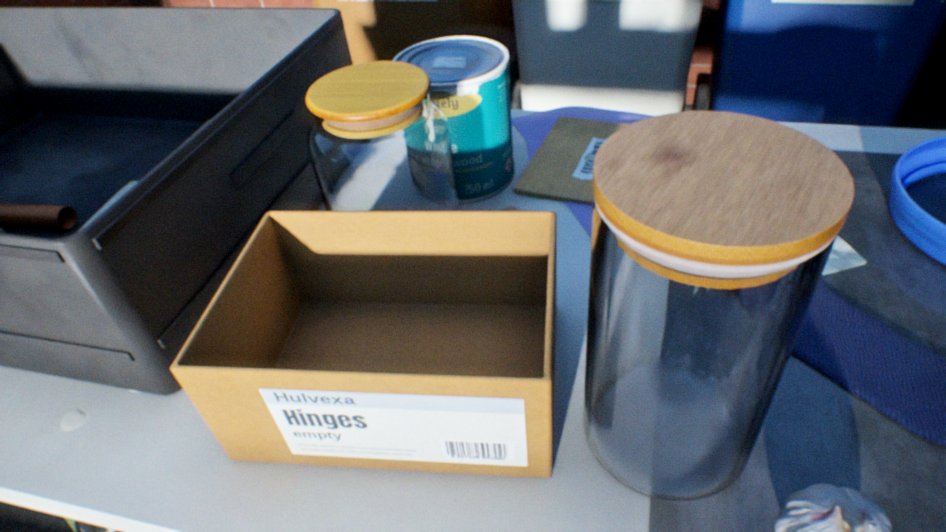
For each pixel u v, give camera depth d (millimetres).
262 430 348
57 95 738
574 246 507
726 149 257
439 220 406
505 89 522
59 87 729
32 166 669
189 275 412
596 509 336
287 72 495
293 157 521
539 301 448
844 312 424
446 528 335
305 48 521
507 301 451
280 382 315
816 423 365
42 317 381
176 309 403
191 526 346
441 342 432
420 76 427
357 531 337
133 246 363
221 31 624
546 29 1465
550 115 678
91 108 739
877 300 435
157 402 415
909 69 1330
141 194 365
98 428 402
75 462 384
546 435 323
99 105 733
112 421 406
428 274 441
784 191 232
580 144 618
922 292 438
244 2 2353
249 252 391
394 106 395
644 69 1481
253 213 474
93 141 703
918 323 417
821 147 253
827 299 434
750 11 1337
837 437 357
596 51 1476
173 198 390
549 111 685
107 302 355
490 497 346
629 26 1417
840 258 470
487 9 1606
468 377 299
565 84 1554
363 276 449
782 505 308
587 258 494
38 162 674
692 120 278
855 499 289
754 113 1495
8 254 339
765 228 217
